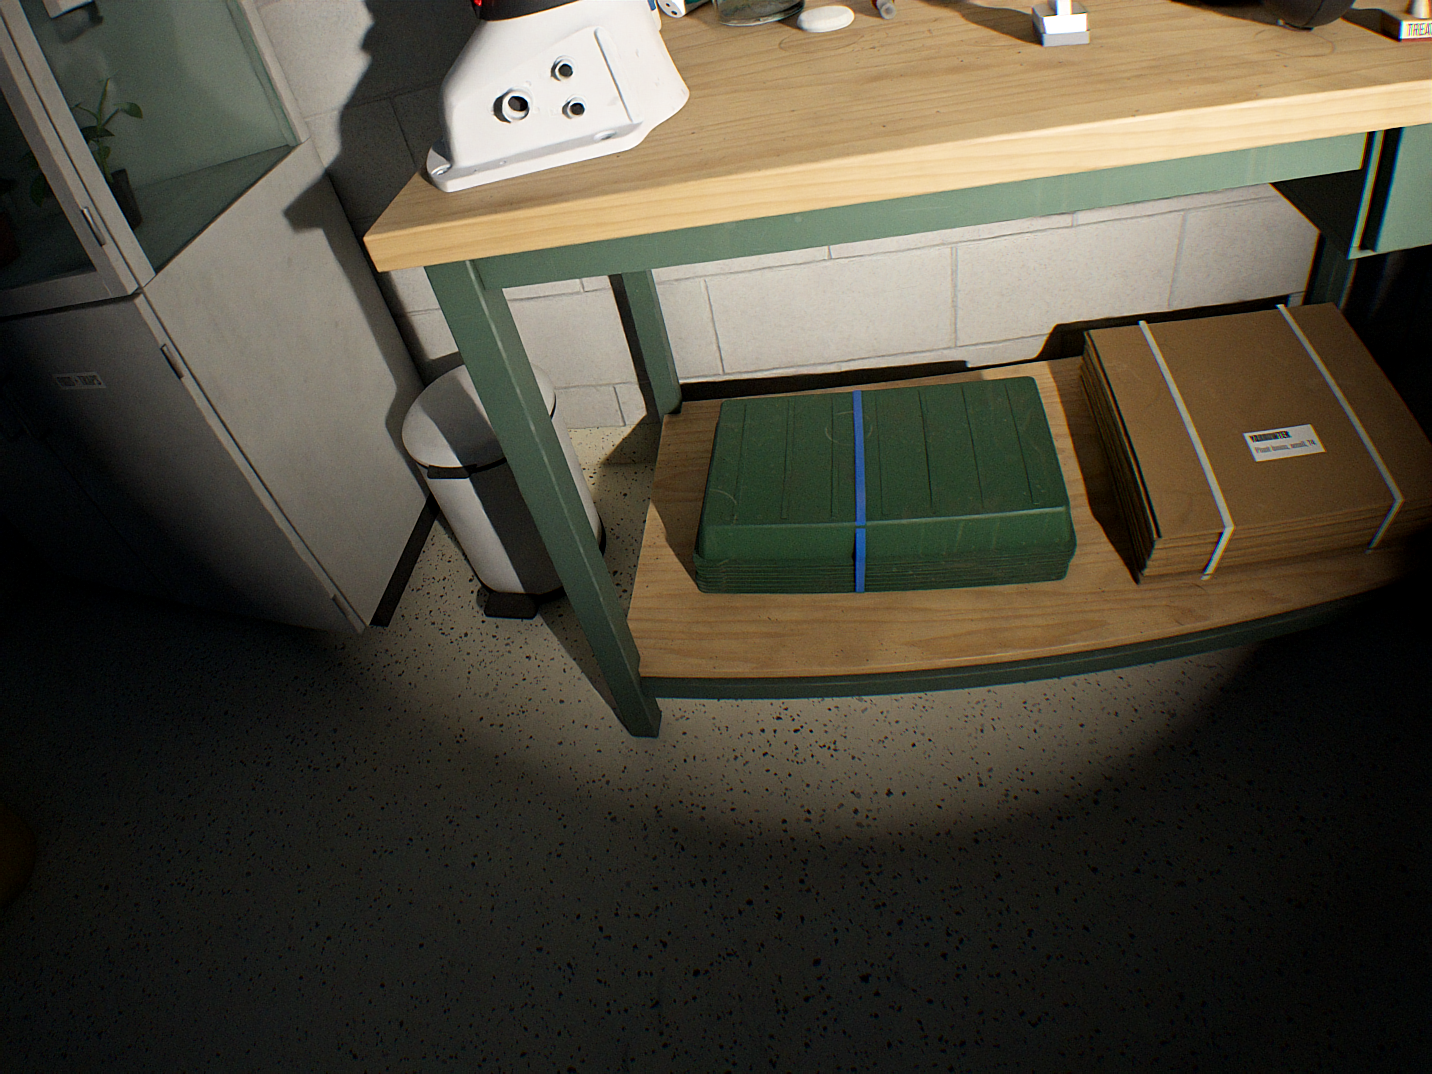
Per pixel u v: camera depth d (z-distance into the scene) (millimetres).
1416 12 267
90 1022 674
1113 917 472
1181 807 528
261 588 1184
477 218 516
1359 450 530
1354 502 492
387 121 1198
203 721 1176
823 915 637
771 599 891
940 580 792
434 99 1153
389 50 1129
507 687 1094
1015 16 526
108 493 1178
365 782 1001
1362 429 545
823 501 859
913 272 1068
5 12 717
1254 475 599
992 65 460
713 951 646
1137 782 585
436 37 1096
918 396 939
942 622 759
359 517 1222
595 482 1436
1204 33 392
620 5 527
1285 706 537
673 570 990
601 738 966
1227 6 415
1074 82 400
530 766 958
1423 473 451
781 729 880
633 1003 616
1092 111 363
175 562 1243
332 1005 686
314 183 1238
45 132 766
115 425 1039
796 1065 491
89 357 963
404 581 1348
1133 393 788
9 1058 610
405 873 850
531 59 534
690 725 937
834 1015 527
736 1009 573
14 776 1122
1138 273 935
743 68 607
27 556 1651
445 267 584
